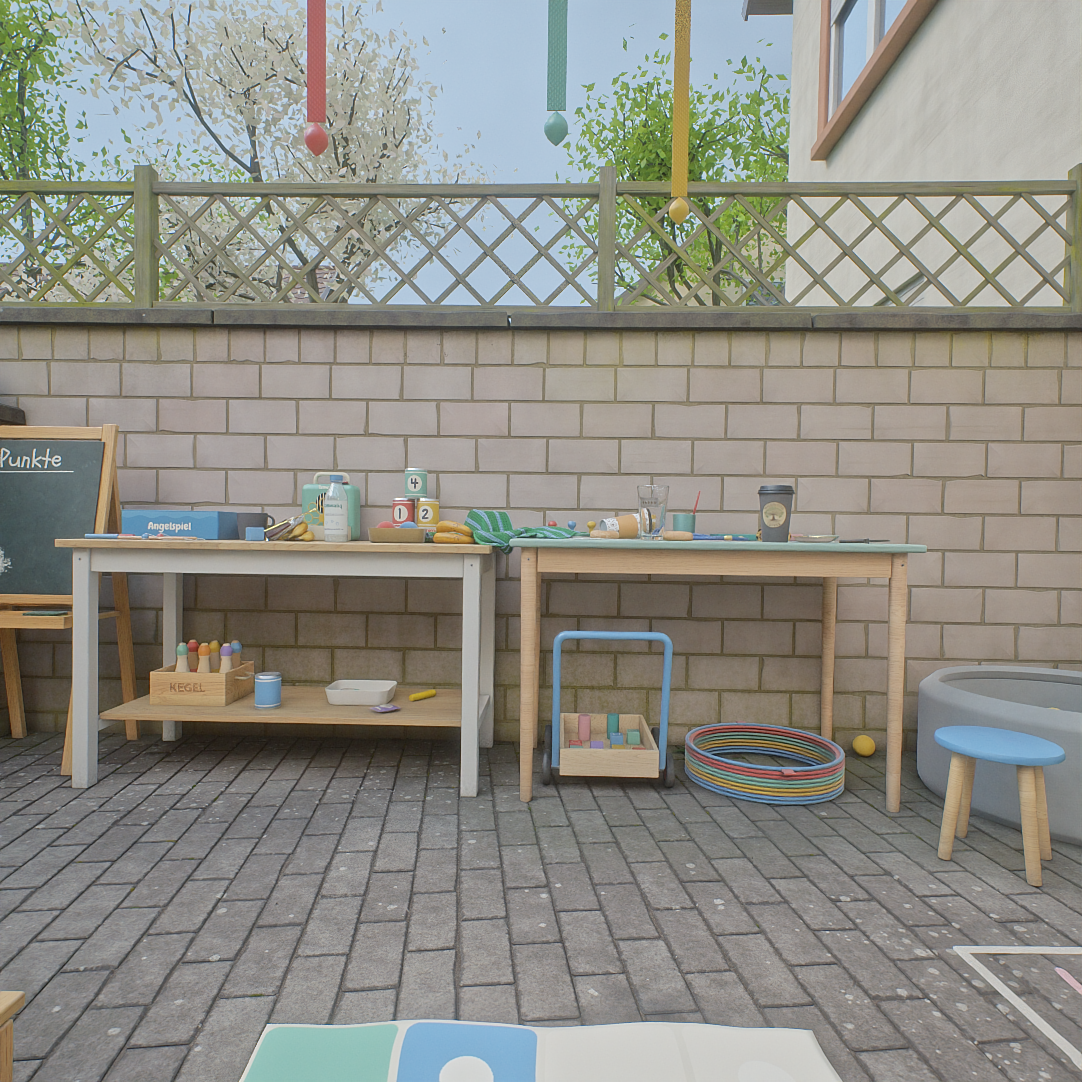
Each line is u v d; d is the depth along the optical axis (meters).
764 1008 1.105
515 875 1.510
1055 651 2.413
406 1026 1.032
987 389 2.401
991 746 1.573
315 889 1.440
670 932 1.304
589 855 1.607
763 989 1.146
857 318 2.369
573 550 1.904
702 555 1.894
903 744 2.434
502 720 2.477
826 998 1.127
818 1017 1.083
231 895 1.415
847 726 2.439
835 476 2.424
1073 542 2.403
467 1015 1.073
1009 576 2.412
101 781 2.038
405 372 2.459
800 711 2.443
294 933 1.285
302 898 1.405
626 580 2.454
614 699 2.461
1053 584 2.408
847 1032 1.052
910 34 3.829
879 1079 0.964
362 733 2.491
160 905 1.377
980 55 3.220
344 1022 1.055
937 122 3.574
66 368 2.494
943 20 3.542
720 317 2.382
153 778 2.066
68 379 2.495
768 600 2.438
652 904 1.400
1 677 2.457
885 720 2.435
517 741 2.473
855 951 1.256
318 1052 0.981
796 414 2.422
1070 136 2.638
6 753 2.280
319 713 2.049
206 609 2.501
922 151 3.716
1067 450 2.398
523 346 2.444
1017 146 2.941
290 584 2.487
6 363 2.500
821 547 1.848
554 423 2.447
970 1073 0.978
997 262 3.056
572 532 2.179
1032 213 2.837
